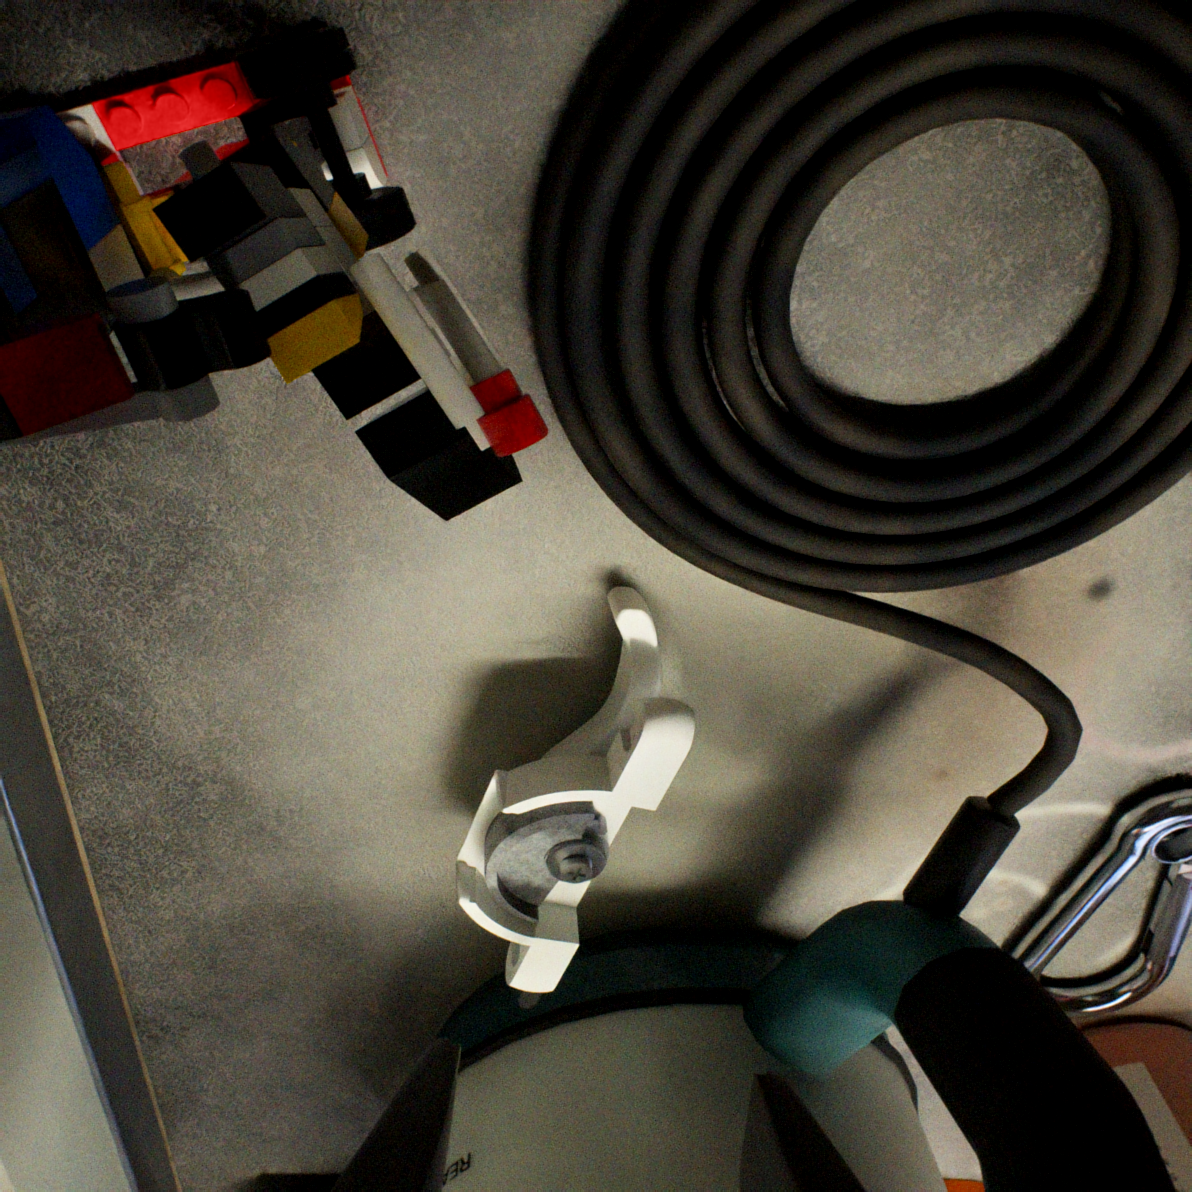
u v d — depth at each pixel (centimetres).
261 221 9.3
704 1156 24.8
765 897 31.0
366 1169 8.7
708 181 18.3
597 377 20.2
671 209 19.2
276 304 9.8
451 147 18.9
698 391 20.5
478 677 25.6
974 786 29.1
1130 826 29.4
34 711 24.5
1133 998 33.6
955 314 21.4
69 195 11.2
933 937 23.8
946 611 25.6
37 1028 25.4
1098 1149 18.7
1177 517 24.6
